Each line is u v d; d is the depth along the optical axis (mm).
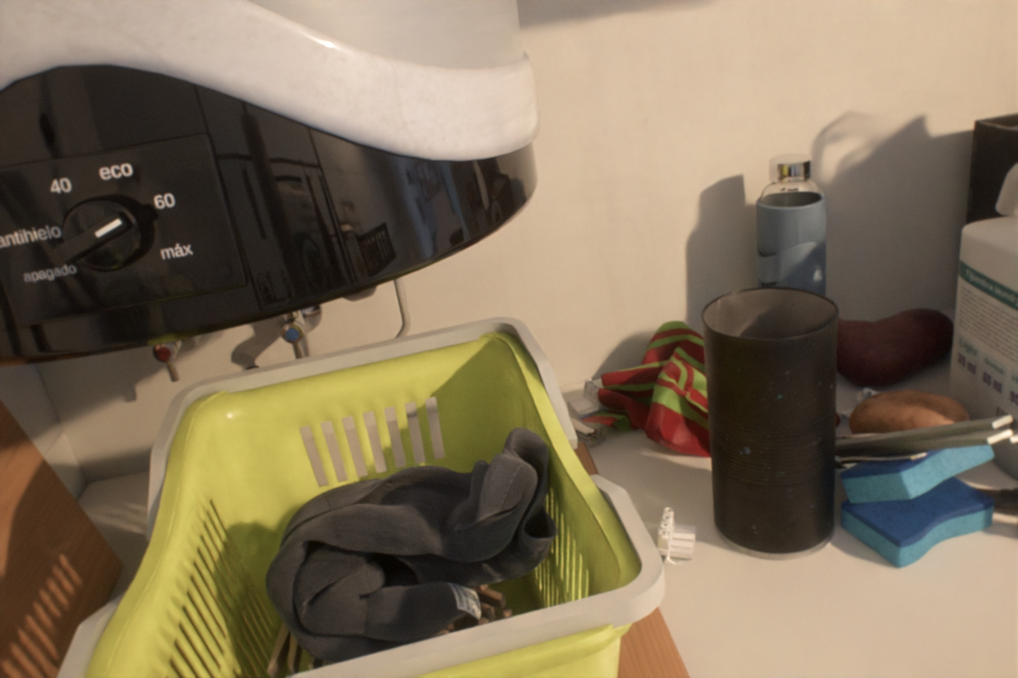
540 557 517
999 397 711
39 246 389
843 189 953
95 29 363
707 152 910
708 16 853
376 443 932
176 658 436
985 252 696
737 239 957
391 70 421
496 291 936
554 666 343
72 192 385
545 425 533
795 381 597
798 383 598
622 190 912
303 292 423
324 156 418
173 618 449
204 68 380
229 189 401
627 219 926
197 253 399
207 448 595
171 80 384
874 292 1013
